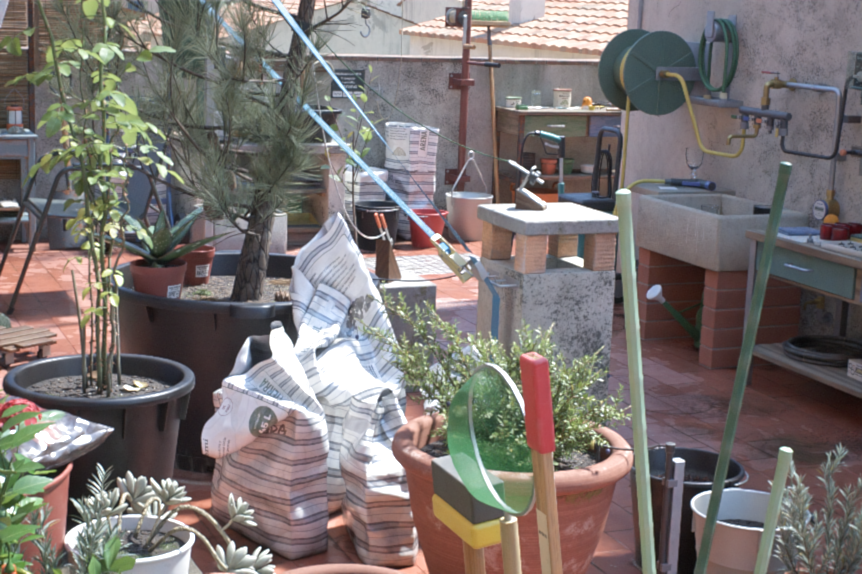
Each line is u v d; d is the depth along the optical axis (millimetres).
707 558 1690
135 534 2562
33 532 1921
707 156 6670
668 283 6313
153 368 2968
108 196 2775
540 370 1308
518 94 9213
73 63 2712
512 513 1448
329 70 4031
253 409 3648
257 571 2663
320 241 4184
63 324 6186
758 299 1648
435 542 3310
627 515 4153
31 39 7967
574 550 3278
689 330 6169
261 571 2657
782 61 6135
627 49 6709
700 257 5854
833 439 4971
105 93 2690
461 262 4448
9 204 7857
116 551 2142
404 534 3707
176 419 2823
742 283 5837
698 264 5869
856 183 5739
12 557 1797
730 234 5757
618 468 3260
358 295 4181
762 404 5374
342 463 3753
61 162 8179
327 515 3777
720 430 5027
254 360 3853
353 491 3726
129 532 2605
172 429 2811
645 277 6282
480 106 9126
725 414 5221
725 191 6459
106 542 2247
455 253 4461
